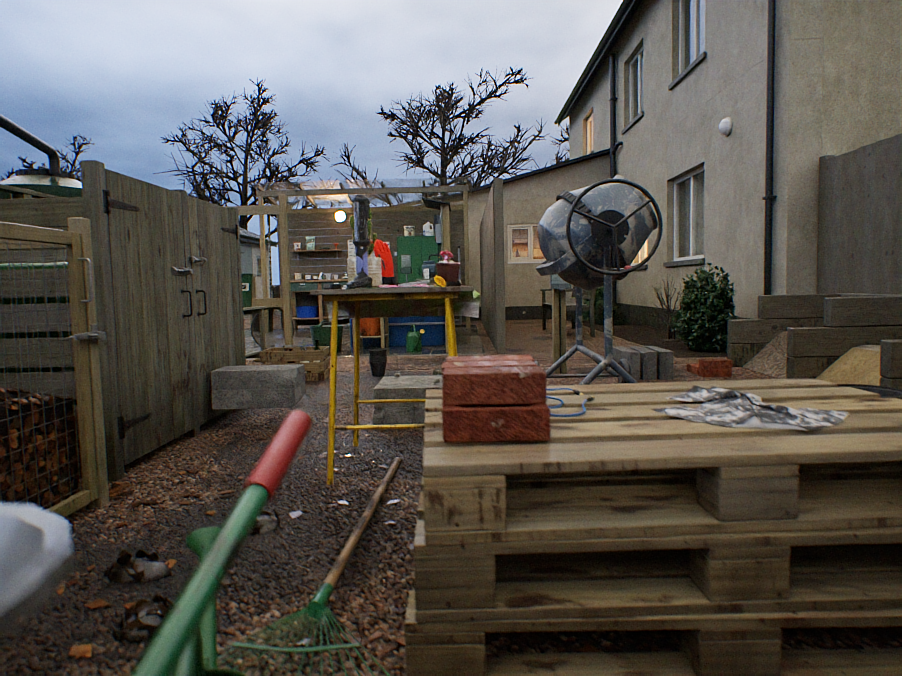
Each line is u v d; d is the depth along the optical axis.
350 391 4.413
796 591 1.143
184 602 0.568
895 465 1.481
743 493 1.107
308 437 3.084
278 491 2.277
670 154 8.905
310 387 4.632
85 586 1.569
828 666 1.150
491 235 6.920
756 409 1.465
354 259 2.460
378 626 1.351
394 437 3.046
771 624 1.100
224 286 3.584
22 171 4.386
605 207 3.460
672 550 1.379
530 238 12.639
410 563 1.664
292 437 0.807
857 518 1.118
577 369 5.247
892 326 4.178
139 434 2.615
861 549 1.362
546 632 1.317
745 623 1.101
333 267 11.468
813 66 5.650
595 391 1.777
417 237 10.983
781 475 1.107
